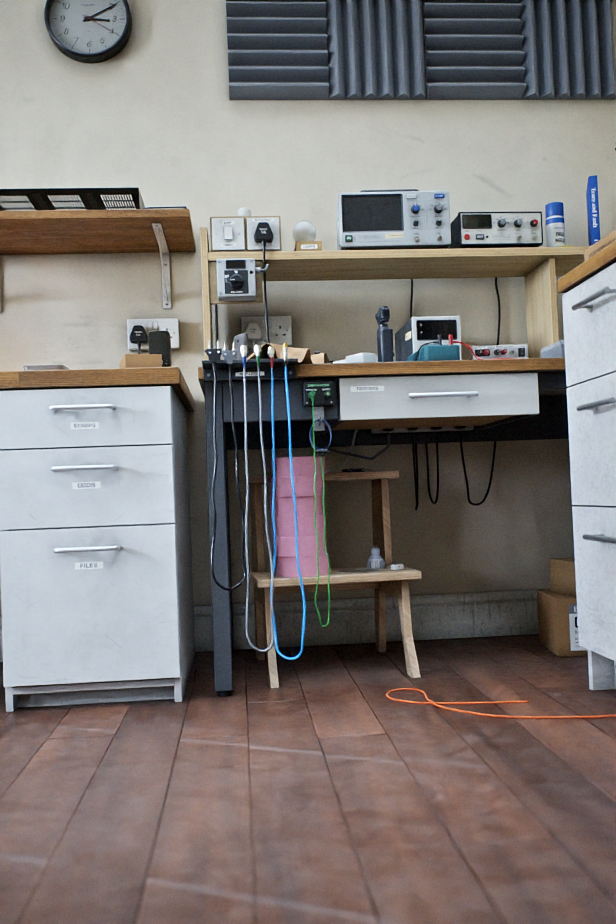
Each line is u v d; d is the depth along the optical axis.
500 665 2.116
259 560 2.196
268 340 2.249
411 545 2.535
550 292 2.353
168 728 1.656
